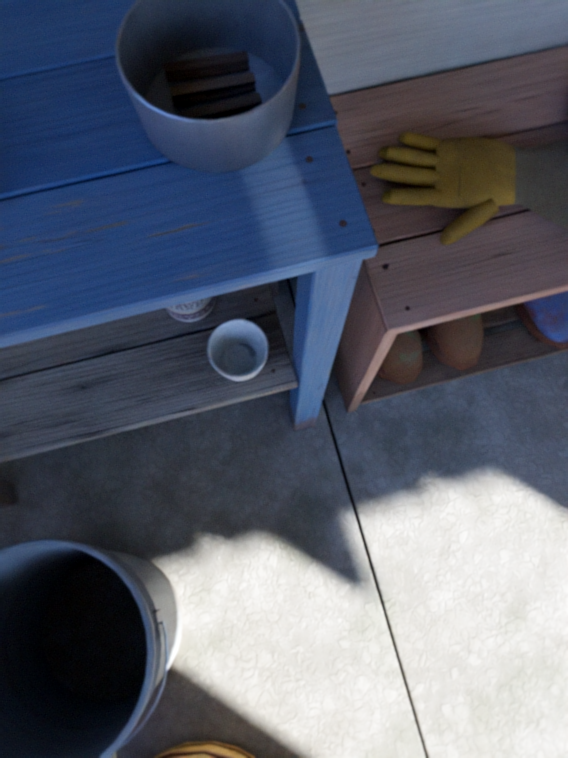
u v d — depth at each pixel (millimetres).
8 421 849
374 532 1179
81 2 550
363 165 807
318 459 1218
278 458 1218
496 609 1142
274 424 1237
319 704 1096
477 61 855
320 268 495
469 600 1146
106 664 1103
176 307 836
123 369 871
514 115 828
